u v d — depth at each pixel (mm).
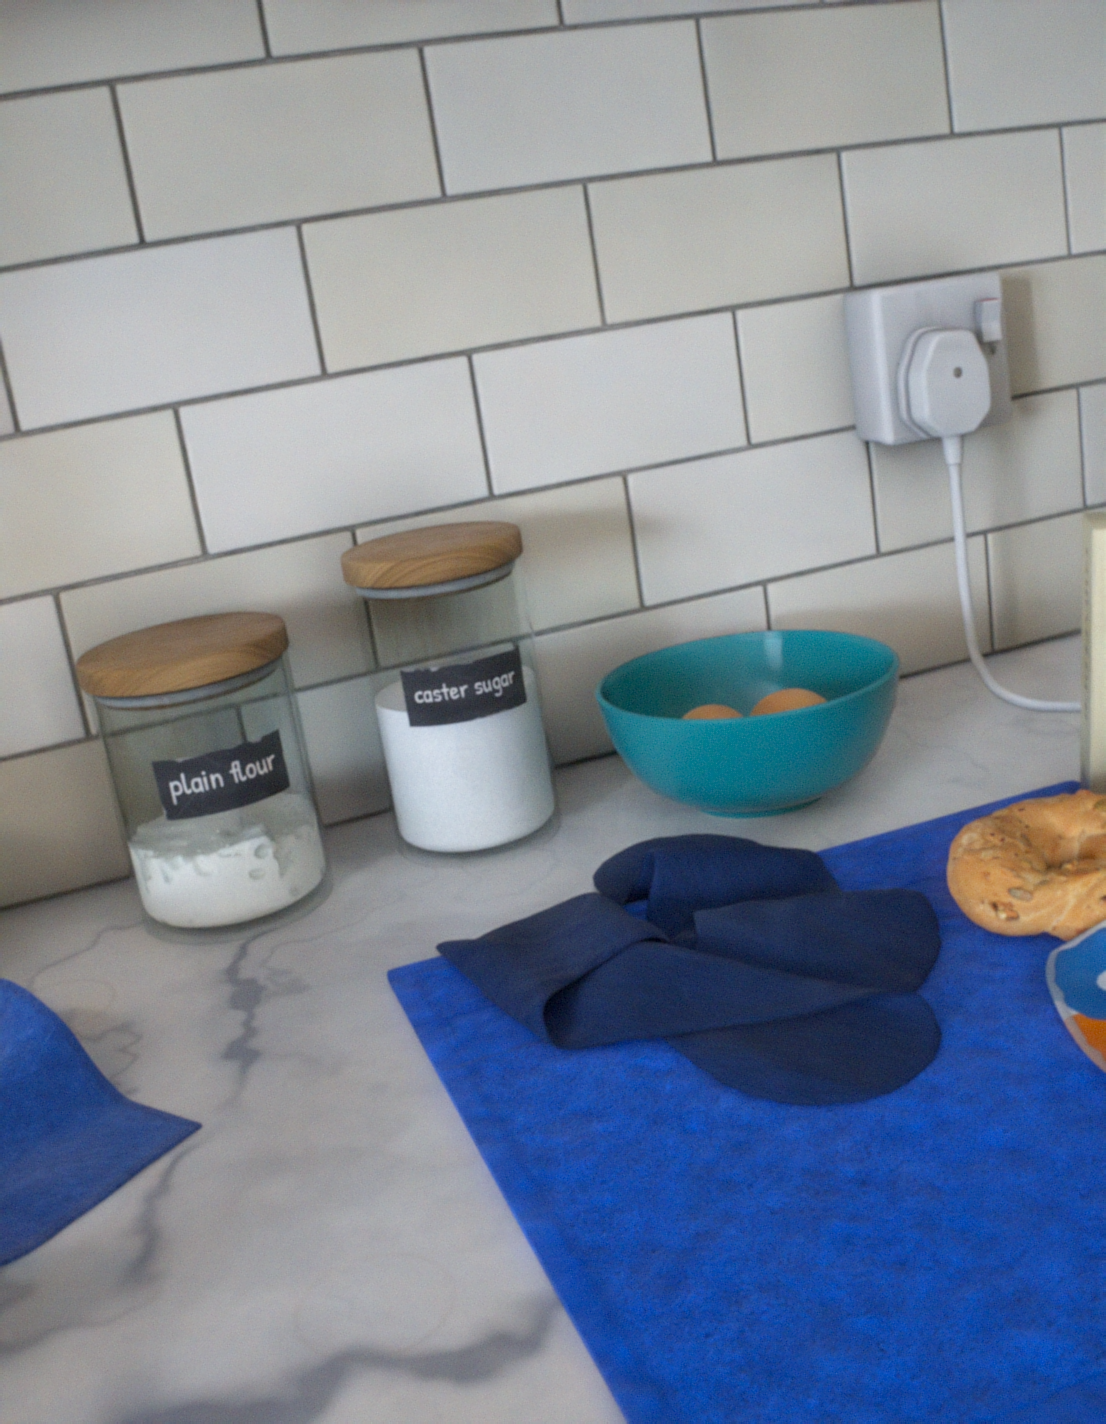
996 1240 388
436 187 728
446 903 674
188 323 705
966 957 541
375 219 722
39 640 717
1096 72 833
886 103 795
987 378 789
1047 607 907
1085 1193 400
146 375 704
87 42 660
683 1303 386
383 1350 391
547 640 803
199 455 721
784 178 786
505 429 768
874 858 639
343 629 765
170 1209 470
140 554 723
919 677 886
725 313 793
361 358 736
